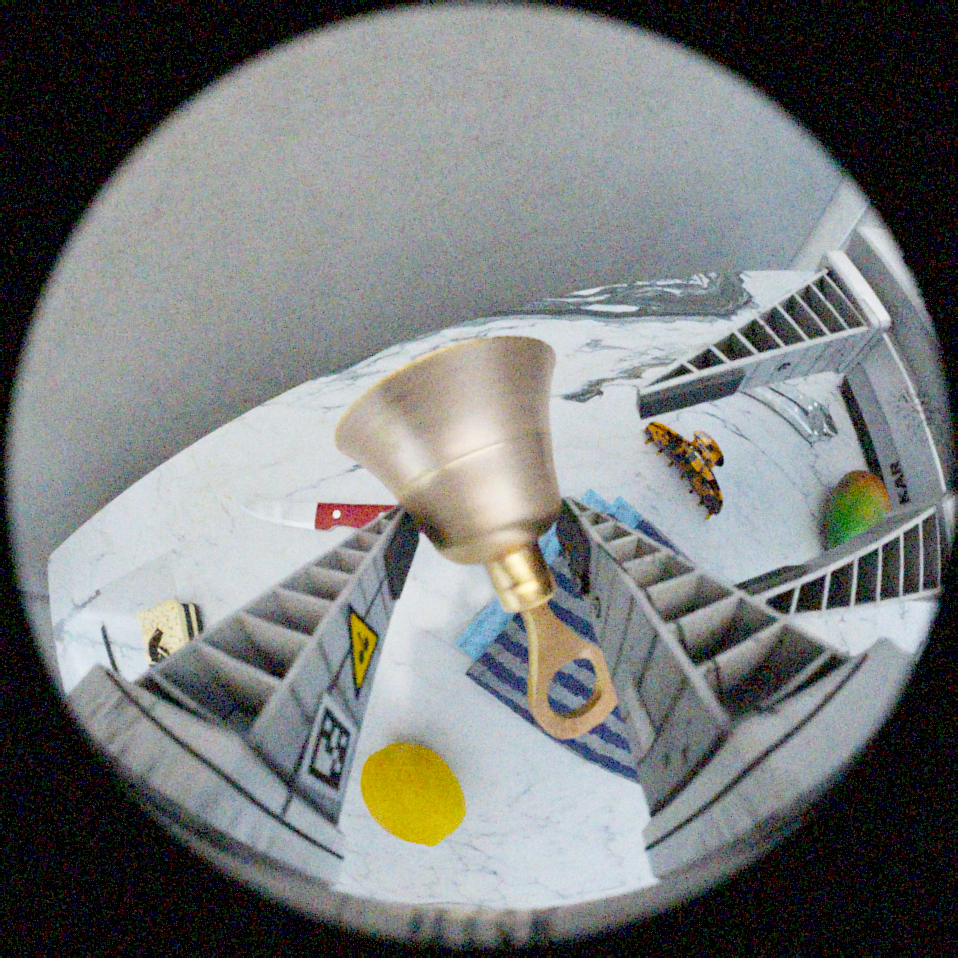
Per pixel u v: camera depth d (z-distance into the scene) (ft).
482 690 0.771
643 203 1.406
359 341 1.635
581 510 0.317
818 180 1.174
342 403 1.049
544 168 1.083
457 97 0.676
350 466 0.977
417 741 0.721
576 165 1.097
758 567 0.837
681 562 0.190
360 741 0.715
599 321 1.144
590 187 1.239
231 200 0.679
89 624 0.754
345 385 1.072
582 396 1.037
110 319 0.682
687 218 1.584
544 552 0.853
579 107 0.794
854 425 1.004
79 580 0.820
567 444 0.984
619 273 1.956
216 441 1.024
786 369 0.237
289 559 0.888
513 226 1.358
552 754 0.700
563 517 0.312
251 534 0.912
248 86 0.345
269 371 1.479
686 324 1.152
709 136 0.938
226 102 0.353
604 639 0.206
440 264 1.421
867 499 0.642
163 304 0.825
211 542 0.902
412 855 0.568
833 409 1.031
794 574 0.184
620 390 1.044
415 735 0.727
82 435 0.916
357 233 1.084
